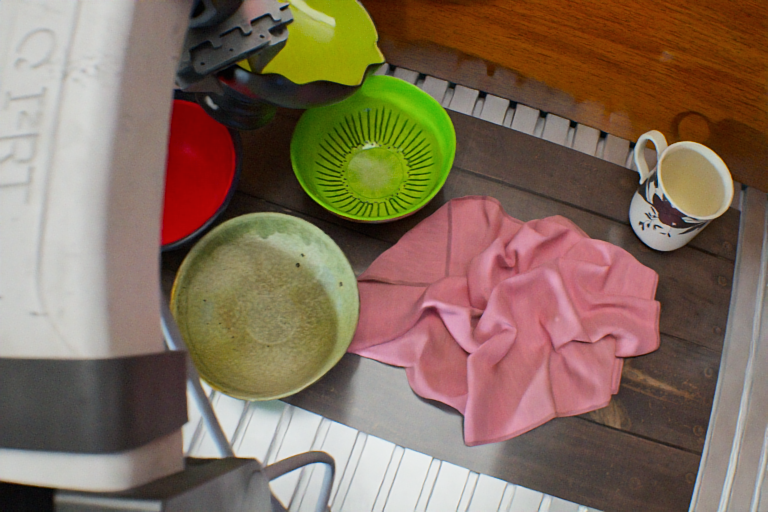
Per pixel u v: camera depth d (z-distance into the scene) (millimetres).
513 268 616
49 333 129
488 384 554
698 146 556
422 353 576
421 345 583
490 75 675
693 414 567
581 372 571
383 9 637
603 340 586
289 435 573
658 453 555
